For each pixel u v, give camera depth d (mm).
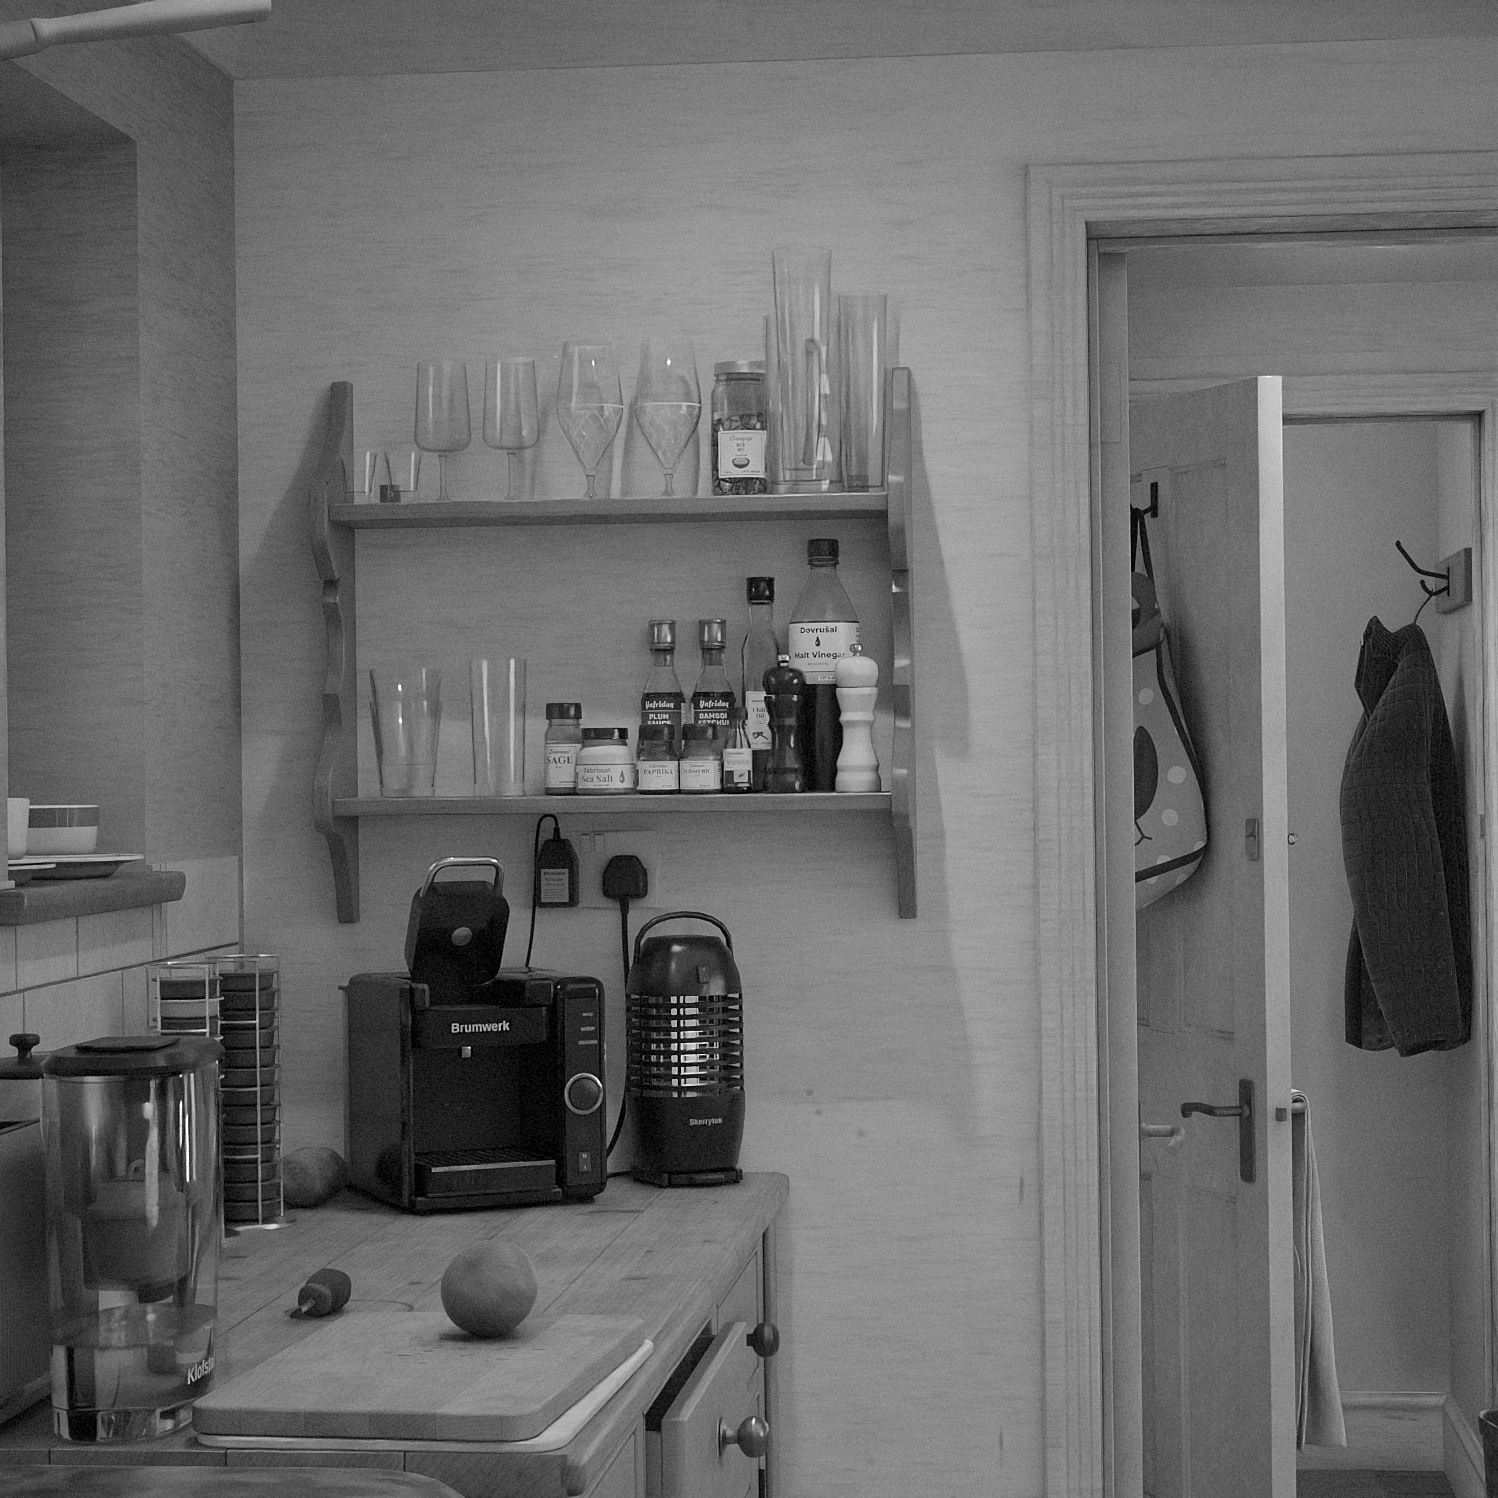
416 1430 2190
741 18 3646
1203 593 5007
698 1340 3087
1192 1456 5074
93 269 3344
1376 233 3693
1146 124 3616
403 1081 3343
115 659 3340
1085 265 3623
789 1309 3653
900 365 3643
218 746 3621
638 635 3673
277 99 3717
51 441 3348
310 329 3712
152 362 3385
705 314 3666
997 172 3633
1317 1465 6429
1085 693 3609
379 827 3703
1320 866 6448
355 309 3707
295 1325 2693
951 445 3637
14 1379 2268
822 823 3651
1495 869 5370
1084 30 3616
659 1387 2735
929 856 3639
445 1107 3458
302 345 3713
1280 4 3587
